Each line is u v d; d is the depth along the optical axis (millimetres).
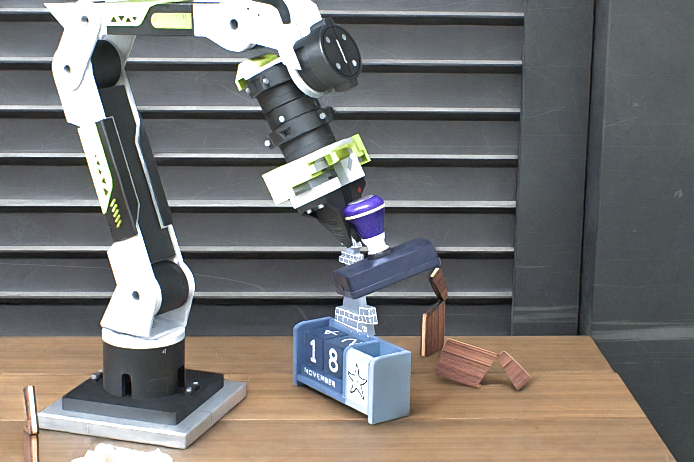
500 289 2254
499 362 2034
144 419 1756
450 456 1722
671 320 2163
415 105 2182
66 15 1746
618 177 2109
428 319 2037
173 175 2190
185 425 1747
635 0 2053
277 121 1613
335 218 1614
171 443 1729
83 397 1785
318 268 2233
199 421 1760
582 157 2178
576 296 2226
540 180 2183
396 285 2245
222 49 2148
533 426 1814
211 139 2178
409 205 2206
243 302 2233
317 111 1610
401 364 1816
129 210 1745
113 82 1788
